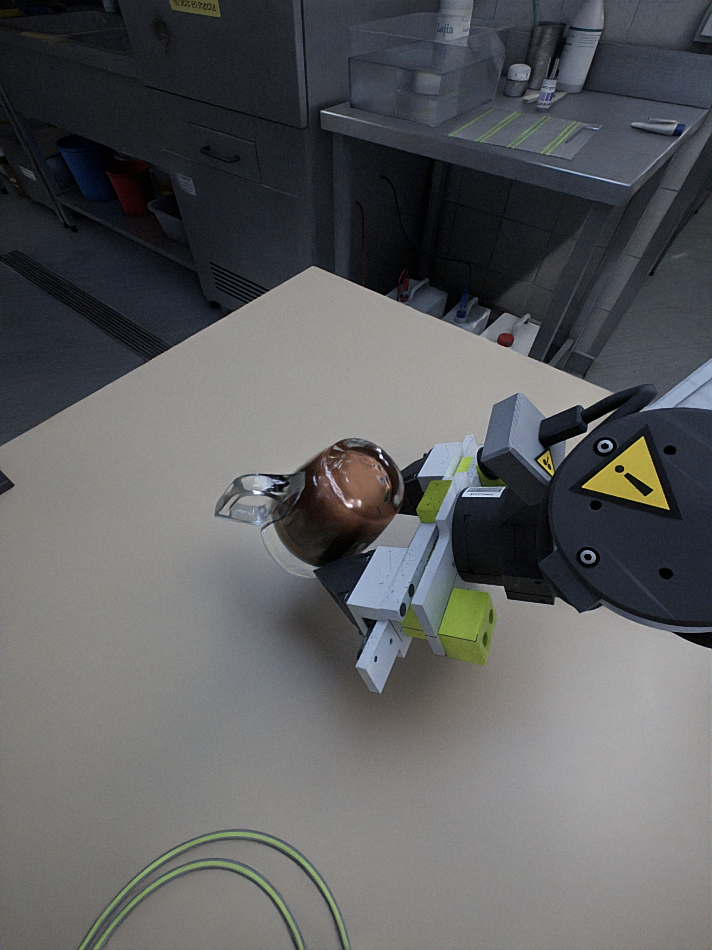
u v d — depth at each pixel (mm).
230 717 321
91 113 1782
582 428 166
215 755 306
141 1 1198
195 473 461
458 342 609
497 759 307
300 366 573
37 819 284
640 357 1933
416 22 1257
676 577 113
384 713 323
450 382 556
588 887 267
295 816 286
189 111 1345
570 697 331
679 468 118
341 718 321
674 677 341
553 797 294
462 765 304
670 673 343
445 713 324
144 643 353
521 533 210
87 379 1803
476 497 234
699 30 1066
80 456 473
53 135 2682
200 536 414
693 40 1081
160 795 292
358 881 267
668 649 354
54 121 1995
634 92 1209
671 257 2511
